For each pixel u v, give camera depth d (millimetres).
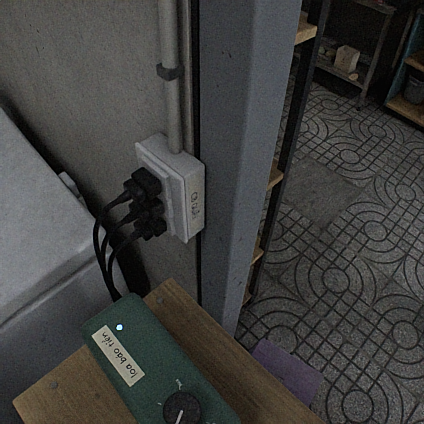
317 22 555
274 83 290
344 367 1291
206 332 323
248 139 314
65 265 628
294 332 1389
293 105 705
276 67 277
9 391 719
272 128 336
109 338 248
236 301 640
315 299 1484
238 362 305
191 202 401
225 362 305
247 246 493
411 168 2032
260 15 224
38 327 671
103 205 856
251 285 1346
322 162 2041
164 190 387
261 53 251
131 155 528
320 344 1354
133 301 269
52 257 616
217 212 420
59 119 741
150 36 322
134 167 547
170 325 327
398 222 1760
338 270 1577
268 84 284
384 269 1578
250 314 1440
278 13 236
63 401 276
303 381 1008
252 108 288
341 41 2766
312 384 1001
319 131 2231
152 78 362
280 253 1634
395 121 2343
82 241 641
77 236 647
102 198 824
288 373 1025
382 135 2231
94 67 455
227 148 333
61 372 293
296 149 2109
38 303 634
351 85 2631
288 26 254
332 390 1234
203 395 225
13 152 800
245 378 296
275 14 234
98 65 443
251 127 305
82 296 728
